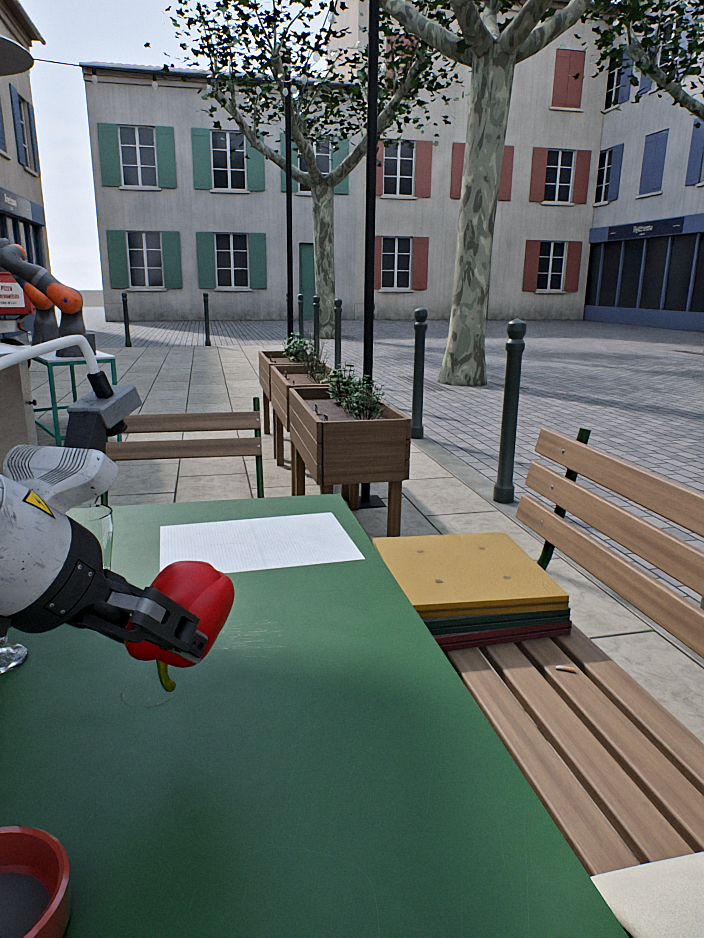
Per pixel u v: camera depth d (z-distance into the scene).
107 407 0.431
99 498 3.437
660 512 1.126
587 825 0.812
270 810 0.503
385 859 0.461
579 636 1.253
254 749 0.570
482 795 0.520
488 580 1.283
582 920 0.418
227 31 11.393
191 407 5.966
